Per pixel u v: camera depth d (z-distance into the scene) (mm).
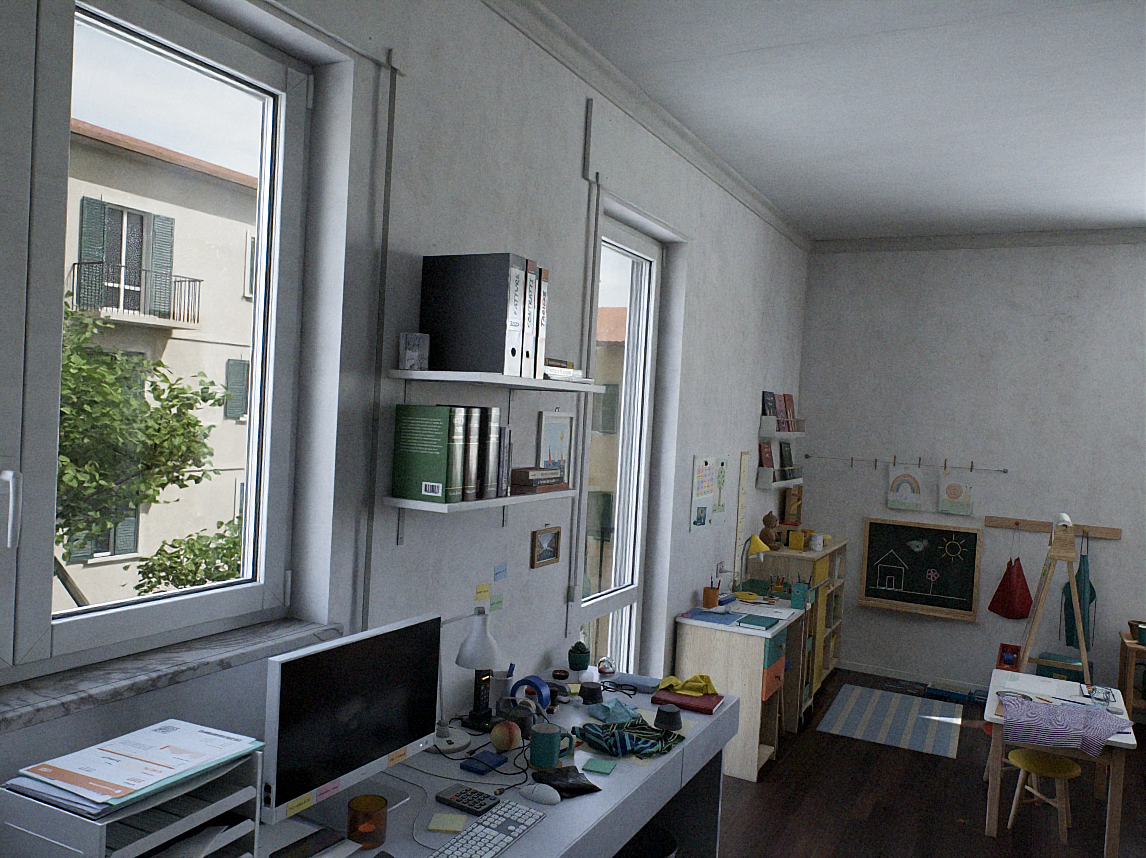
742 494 5245
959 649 5837
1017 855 3595
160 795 1408
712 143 4135
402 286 2380
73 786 1375
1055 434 5577
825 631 5751
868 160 4268
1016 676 4345
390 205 2317
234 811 1599
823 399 6254
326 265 2206
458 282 2372
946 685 5834
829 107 3577
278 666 1816
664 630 4278
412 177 2389
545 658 3221
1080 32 2789
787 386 6041
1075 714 3794
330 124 2200
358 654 2021
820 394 6263
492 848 1894
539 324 2494
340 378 2191
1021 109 3483
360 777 2055
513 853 1896
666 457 4274
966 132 3788
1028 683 4236
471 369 2352
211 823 1546
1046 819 3946
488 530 2831
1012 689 4125
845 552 6135
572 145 3163
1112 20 2697
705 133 3994
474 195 2649
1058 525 4401
